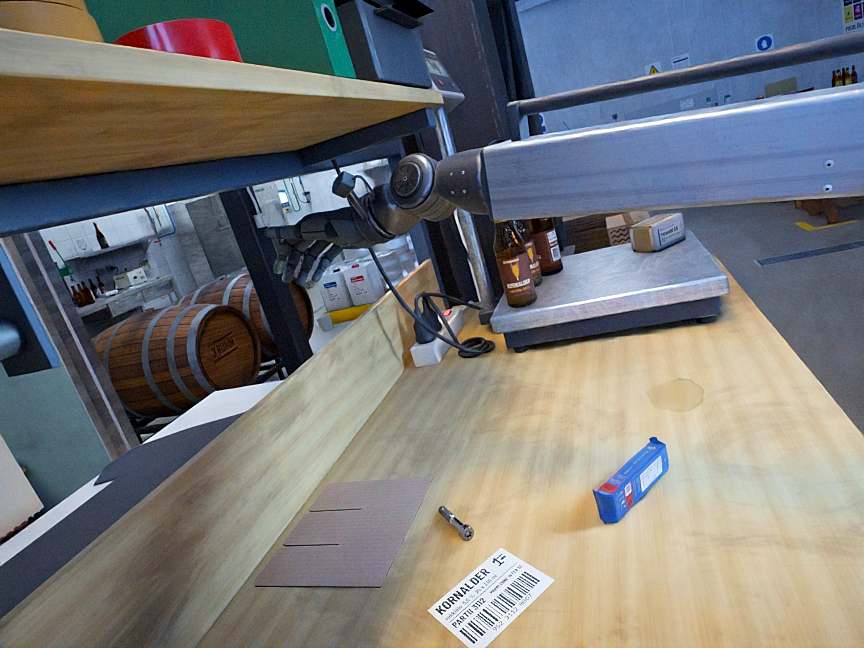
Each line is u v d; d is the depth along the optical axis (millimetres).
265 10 518
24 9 317
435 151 1852
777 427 637
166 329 3195
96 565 487
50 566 993
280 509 725
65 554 1020
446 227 1930
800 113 401
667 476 609
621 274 1084
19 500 247
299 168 924
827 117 394
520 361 1037
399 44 725
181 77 325
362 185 8821
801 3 6550
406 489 727
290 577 623
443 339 1083
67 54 257
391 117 847
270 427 735
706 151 443
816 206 4576
